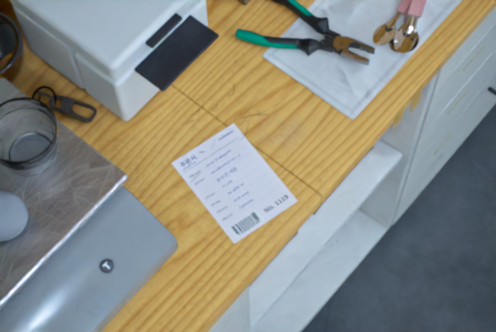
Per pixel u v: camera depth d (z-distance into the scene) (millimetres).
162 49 1341
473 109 2106
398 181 1954
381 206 2102
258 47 1475
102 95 1391
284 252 1773
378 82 1446
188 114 1429
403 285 2234
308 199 1371
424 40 1475
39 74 1460
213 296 1314
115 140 1413
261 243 1344
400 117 1468
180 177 1387
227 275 1326
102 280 1264
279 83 1449
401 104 1432
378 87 1443
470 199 2321
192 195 1375
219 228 1354
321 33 1470
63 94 1445
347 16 1495
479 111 2194
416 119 1720
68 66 1398
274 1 1504
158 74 1325
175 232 1352
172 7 1318
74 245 1256
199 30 1353
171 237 1303
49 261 1247
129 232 1282
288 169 1391
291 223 1356
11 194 1230
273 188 1378
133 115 1416
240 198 1372
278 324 2089
